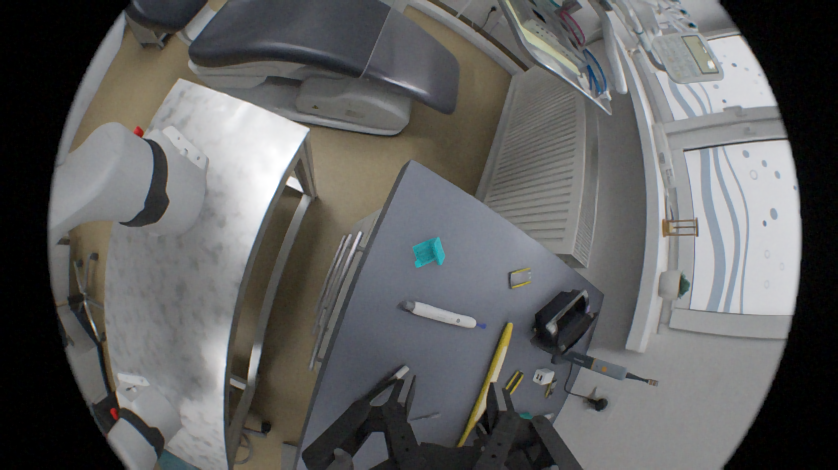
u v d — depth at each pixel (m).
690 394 0.176
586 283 0.500
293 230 0.756
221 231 0.279
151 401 0.124
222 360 0.263
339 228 0.960
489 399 0.138
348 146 0.973
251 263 0.331
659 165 0.452
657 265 0.359
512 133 1.123
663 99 0.572
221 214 0.279
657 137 0.469
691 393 0.175
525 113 1.079
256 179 0.306
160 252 0.216
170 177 0.169
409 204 0.297
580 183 0.626
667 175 0.446
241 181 0.294
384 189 1.047
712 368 0.150
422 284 0.304
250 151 0.298
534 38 0.276
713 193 0.352
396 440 0.082
